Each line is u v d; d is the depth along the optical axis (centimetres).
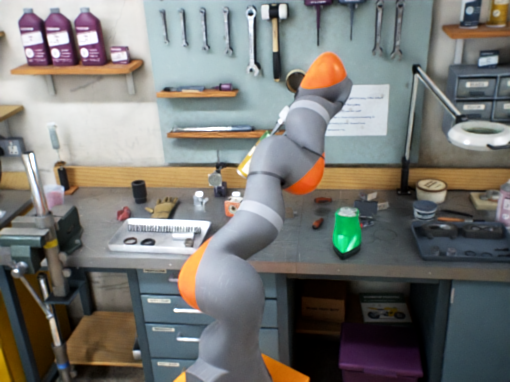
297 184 160.7
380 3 213.5
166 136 249.7
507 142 170.4
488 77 219.0
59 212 215.0
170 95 232.1
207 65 233.0
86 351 272.1
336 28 219.6
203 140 248.0
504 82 222.6
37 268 195.2
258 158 157.2
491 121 182.1
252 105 237.8
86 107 252.9
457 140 174.7
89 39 225.9
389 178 244.1
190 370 149.6
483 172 237.2
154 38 231.2
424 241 204.1
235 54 229.4
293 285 243.9
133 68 228.7
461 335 201.2
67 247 211.2
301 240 210.0
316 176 162.8
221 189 246.5
